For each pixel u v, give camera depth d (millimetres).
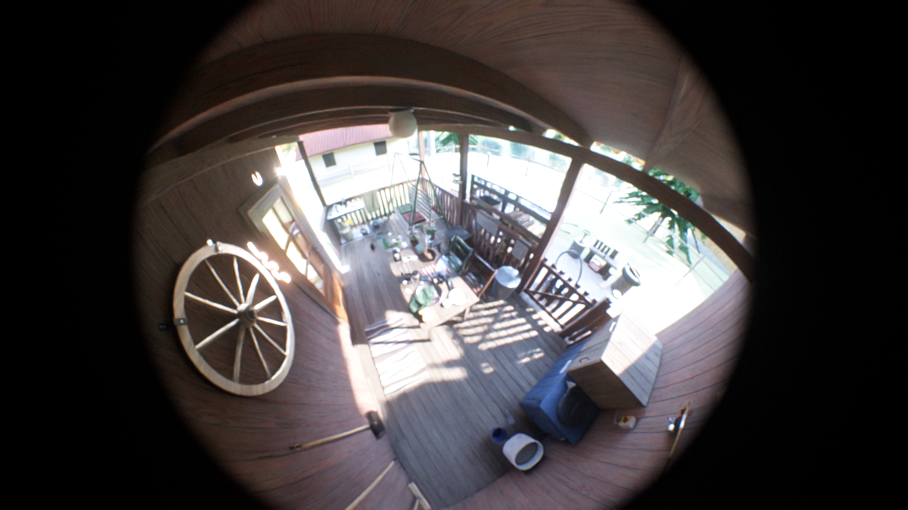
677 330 582
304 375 752
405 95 733
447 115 1436
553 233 1624
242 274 595
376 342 2016
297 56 148
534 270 2106
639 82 127
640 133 376
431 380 1675
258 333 530
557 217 1507
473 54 304
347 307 2411
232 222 582
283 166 1511
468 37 220
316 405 670
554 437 810
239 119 325
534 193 2185
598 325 1444
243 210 691
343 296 2465
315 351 1042
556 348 1826
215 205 440
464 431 1212
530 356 1806
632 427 361
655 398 378
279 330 752
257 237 815
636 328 846
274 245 1027
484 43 237
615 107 311
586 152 989
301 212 1884
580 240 2928
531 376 1610
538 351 1840
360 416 1019
